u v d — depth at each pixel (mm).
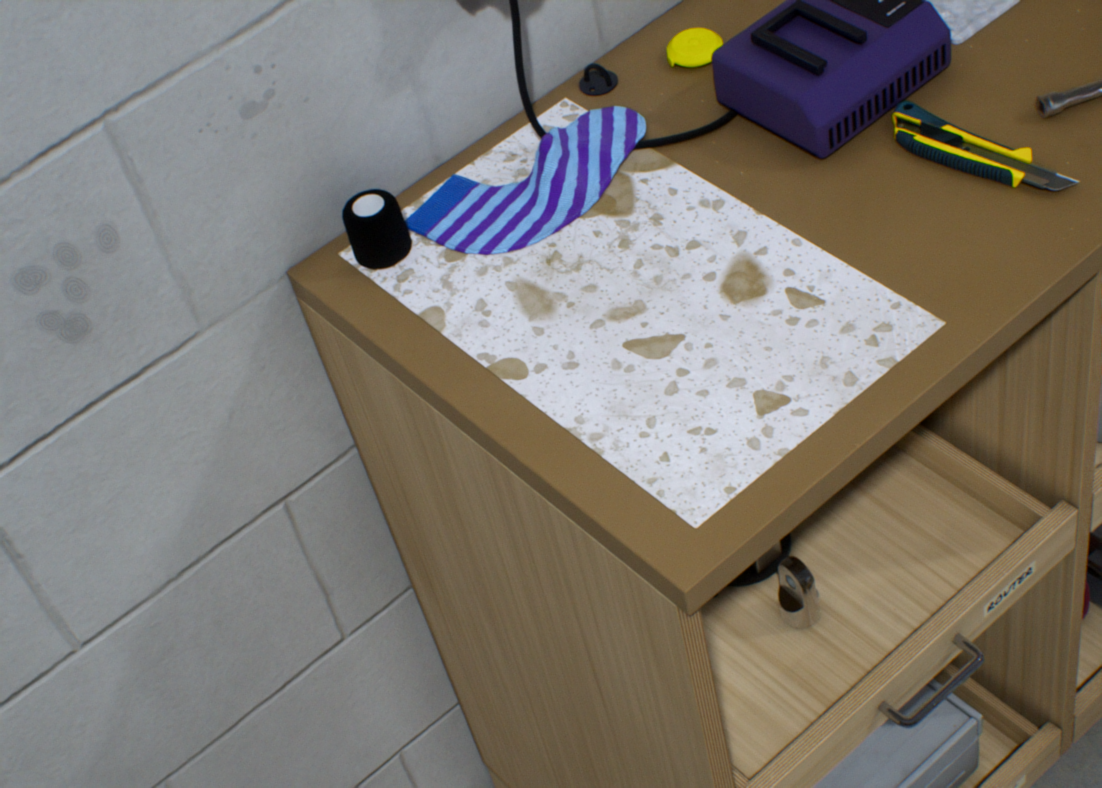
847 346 1284
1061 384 1486
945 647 1537
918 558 1624
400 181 1494
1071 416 1502
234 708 1704
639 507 1220
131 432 1439
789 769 1455
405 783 1966
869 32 1430
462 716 1973
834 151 1431
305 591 1685
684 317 1334
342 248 1463
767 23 1446
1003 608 1579
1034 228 1331
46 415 1372
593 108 1527
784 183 1416
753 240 1377
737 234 1385
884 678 1496
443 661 1883
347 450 1622
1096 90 1404
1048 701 1845
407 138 1474
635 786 1565
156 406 1442
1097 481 1593
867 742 1818
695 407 1271
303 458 1589
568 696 1561
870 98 1417
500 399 1314
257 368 1495
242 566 1608
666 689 1323
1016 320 1280
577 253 1405
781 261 1356
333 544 1677
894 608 1592
